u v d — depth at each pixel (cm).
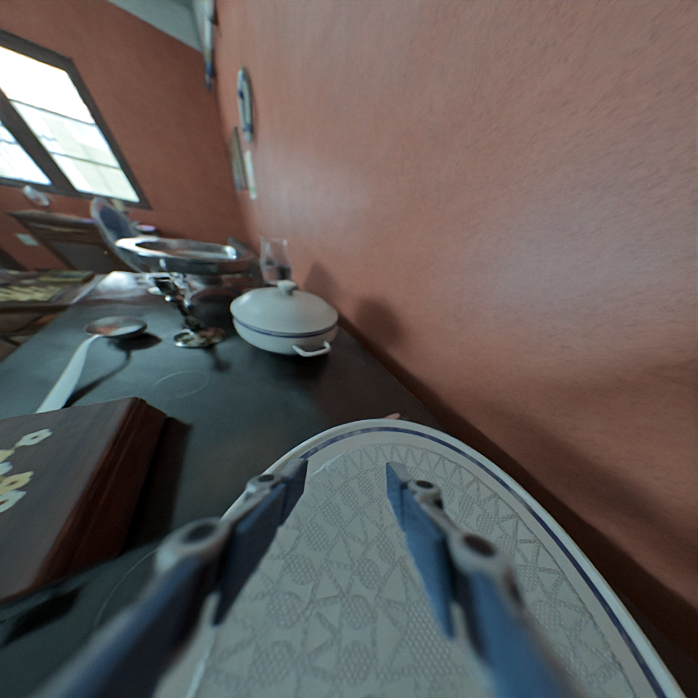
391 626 9.6
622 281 17.6
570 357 21.9
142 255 42.0
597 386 20.8
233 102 115.2
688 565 18.9
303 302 33.4
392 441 18.4
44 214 159.6
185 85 157.8
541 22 17.3
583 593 11.9
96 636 12.3
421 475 16.2
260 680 7.9
